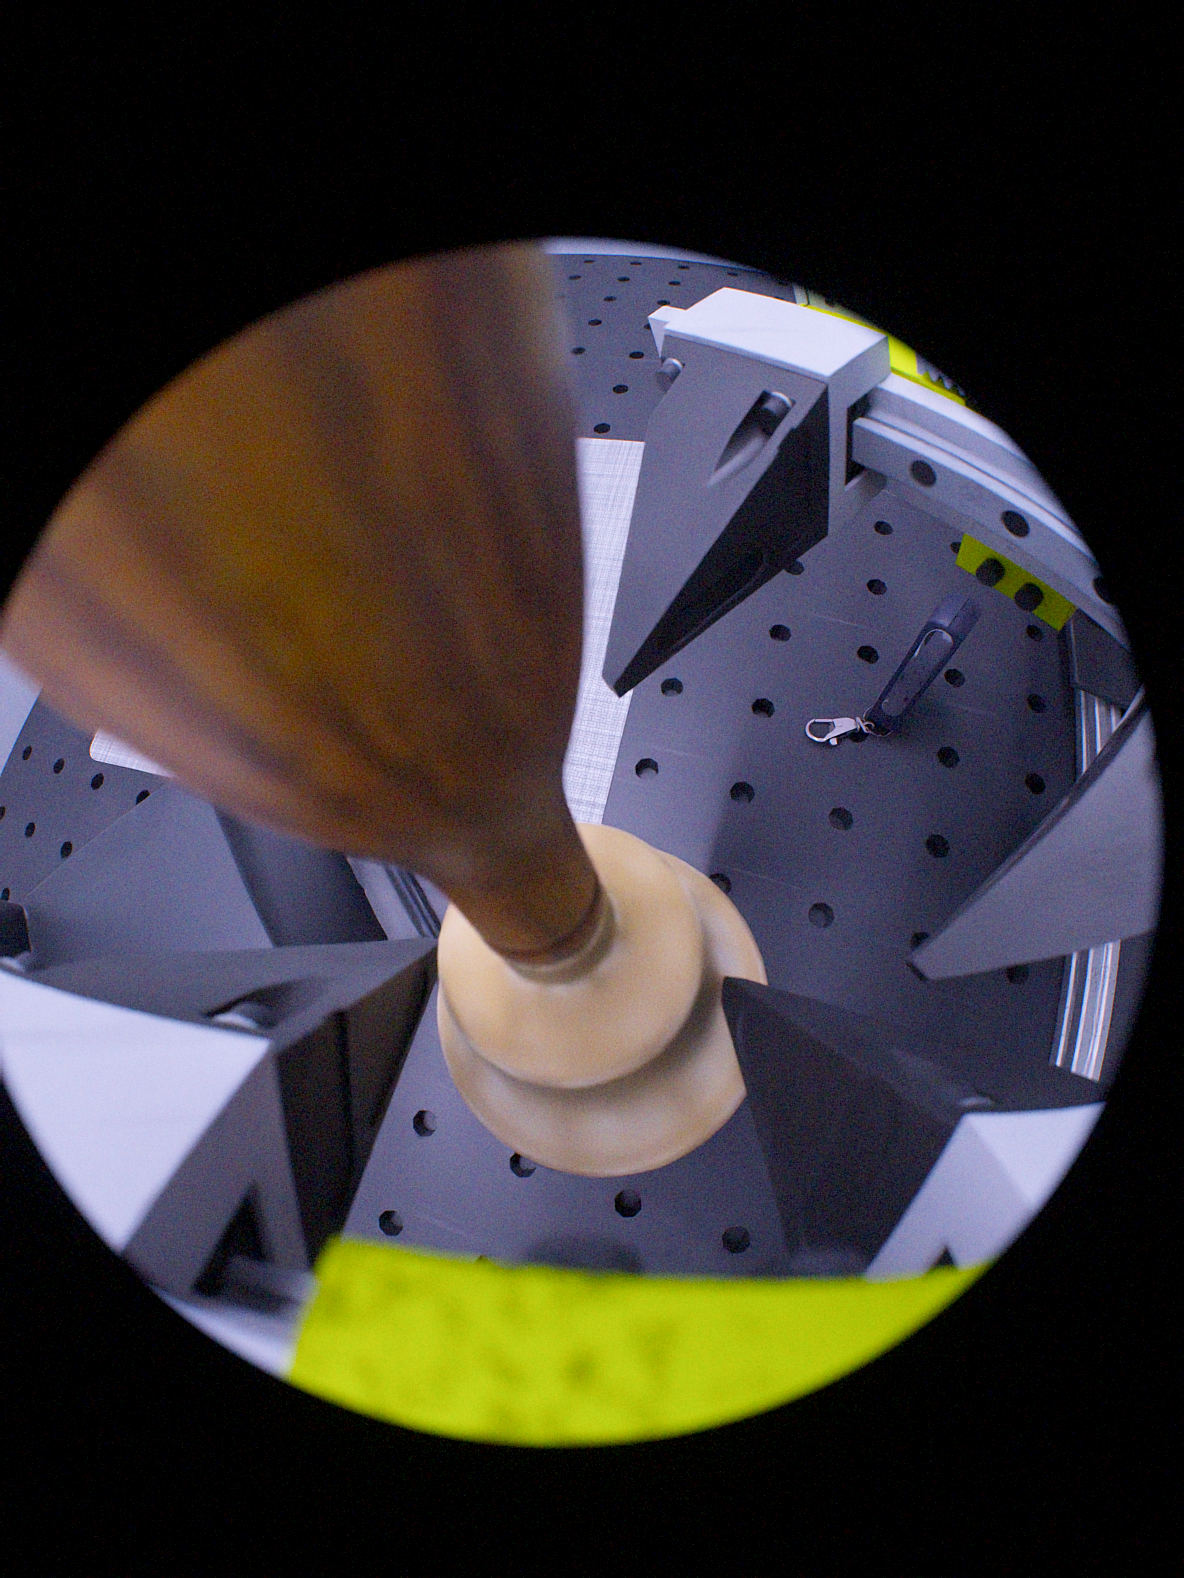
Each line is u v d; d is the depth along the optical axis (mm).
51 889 172
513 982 75
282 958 71
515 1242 225
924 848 250
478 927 54
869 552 301
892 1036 69
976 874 243
